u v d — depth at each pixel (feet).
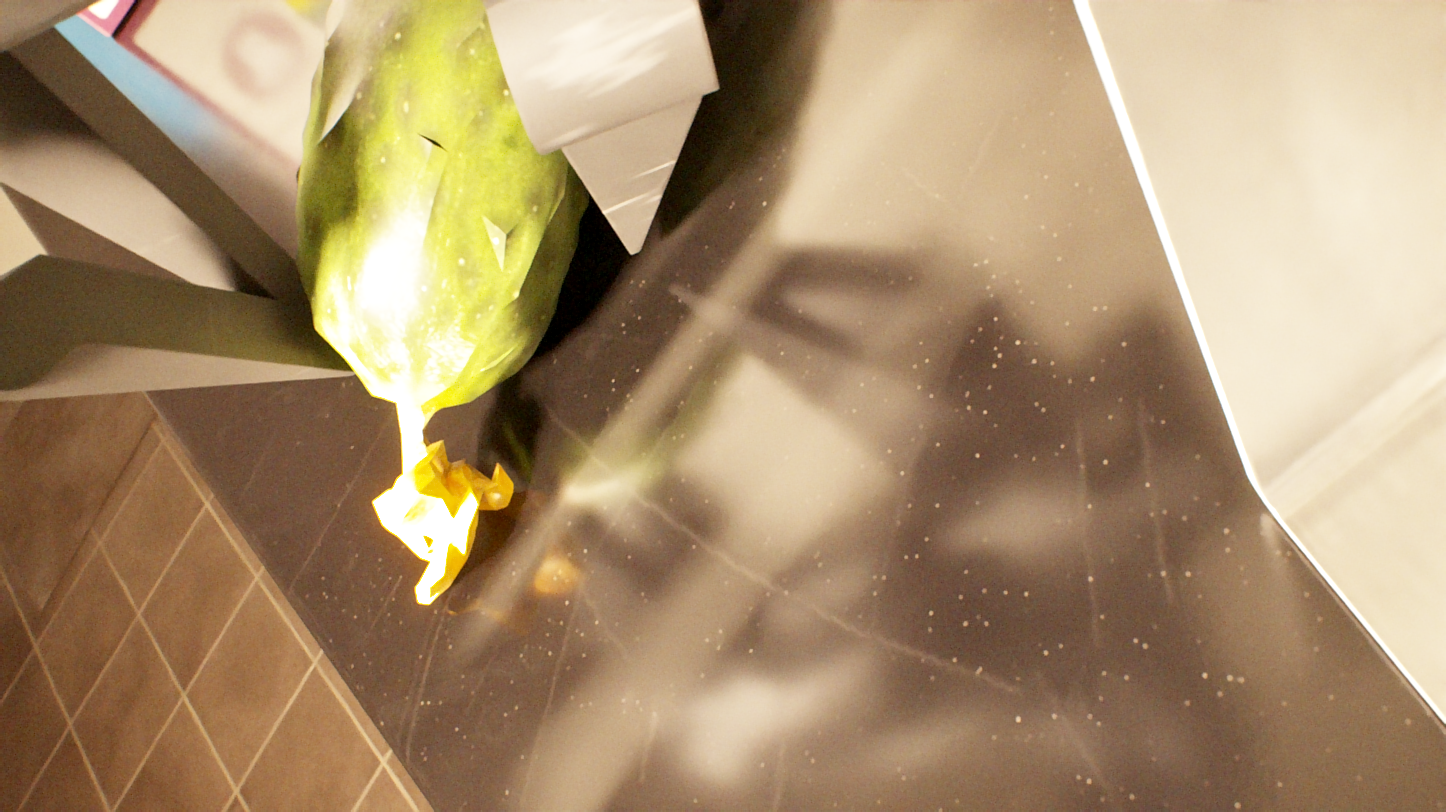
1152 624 0.413
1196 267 0.284
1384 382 0.380
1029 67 0.520
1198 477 0.421
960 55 0.543
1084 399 0.454
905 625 0.462
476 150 0.516
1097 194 0.481
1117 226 0.472
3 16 0.297
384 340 0.531
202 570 5.669
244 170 0.855
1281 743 0.379
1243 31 0.233
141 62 1.010
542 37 0.340
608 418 0.583
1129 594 0.420
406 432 0.571
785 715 0.476
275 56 0.888
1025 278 0.486
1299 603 0.390
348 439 0.686
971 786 0.427
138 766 5.422
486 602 0.584
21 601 6.450
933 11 0.560
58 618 6.196
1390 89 0.269
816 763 0.462
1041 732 0.420
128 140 0.497
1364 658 0.375
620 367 0.590
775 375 0.537
